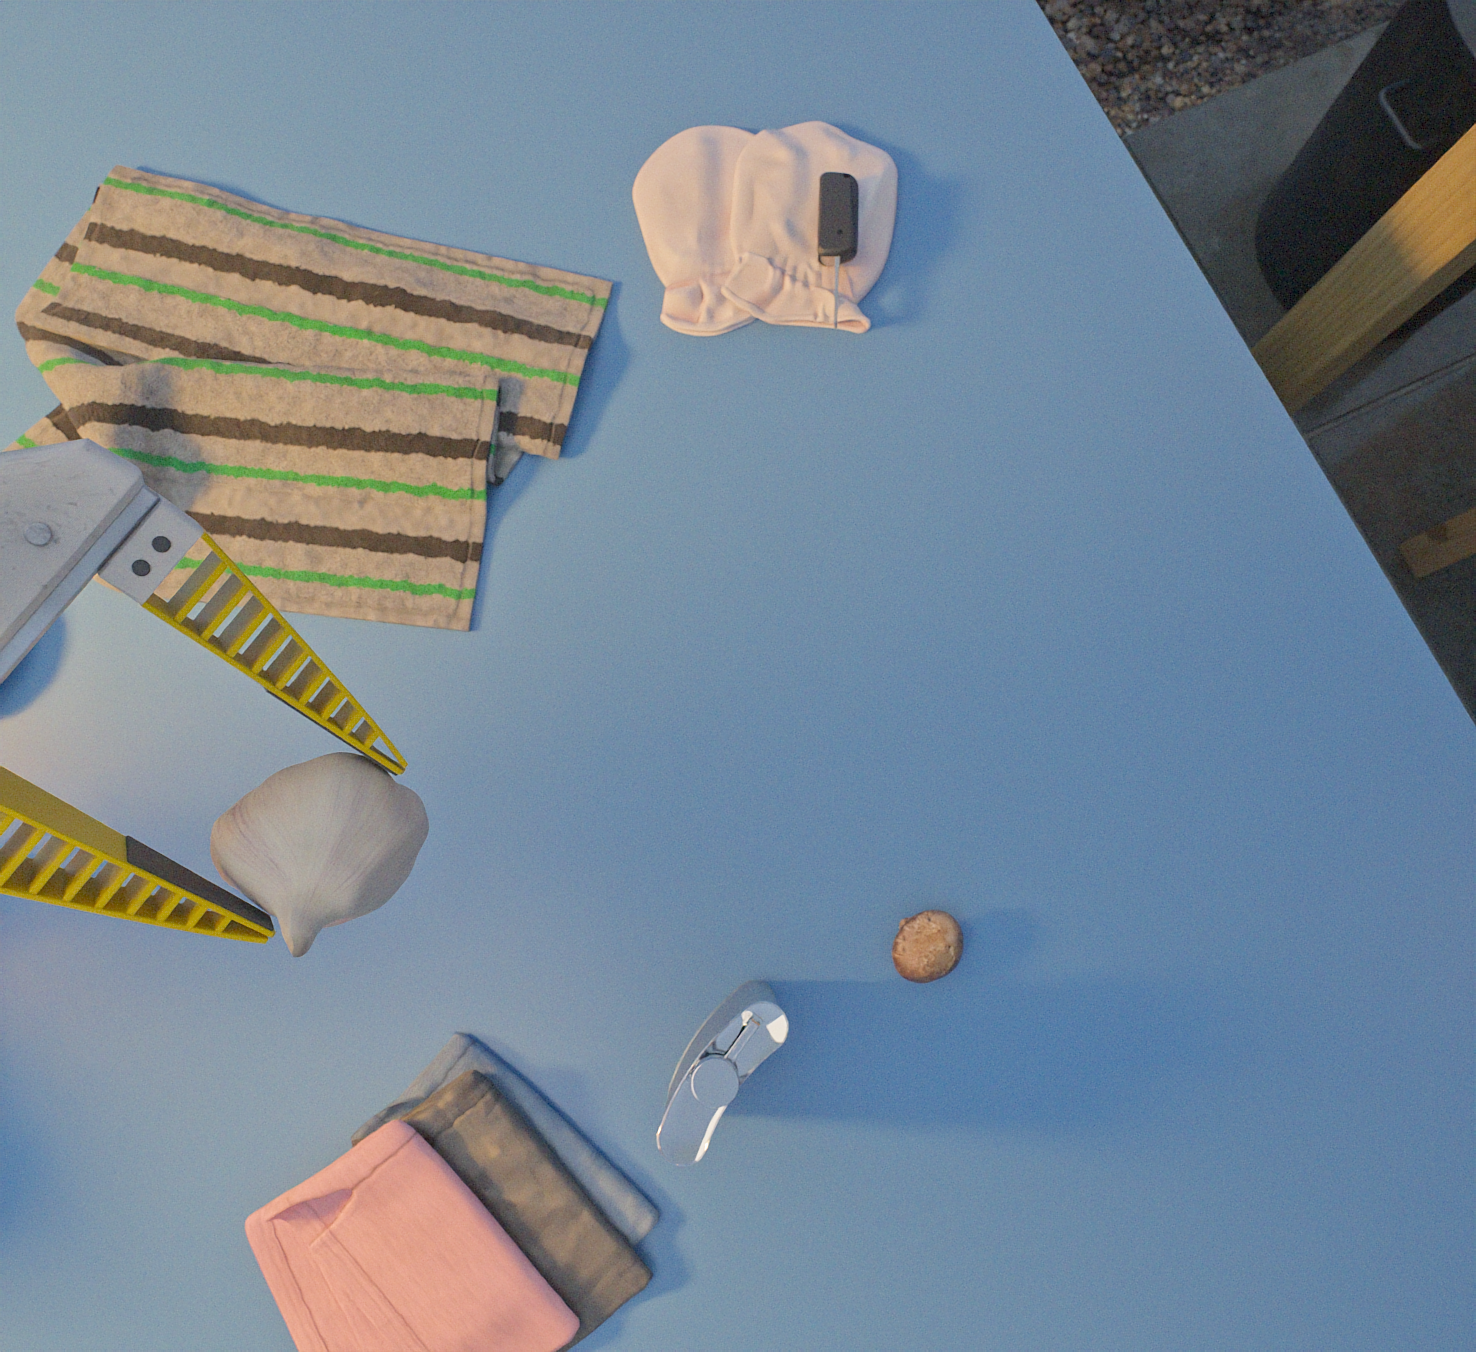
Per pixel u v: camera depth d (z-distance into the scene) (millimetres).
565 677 677
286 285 704
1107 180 738
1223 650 682
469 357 698
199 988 643
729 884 656
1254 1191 627
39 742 668
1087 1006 645
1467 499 1580
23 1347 609
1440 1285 619
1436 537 1487
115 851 283
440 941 649
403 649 679
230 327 702
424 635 681
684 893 655
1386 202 1364
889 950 650
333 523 689
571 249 727
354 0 759
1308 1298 618
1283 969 649
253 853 305
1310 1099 636
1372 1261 621
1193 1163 630
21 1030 638
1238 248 1647
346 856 310
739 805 664
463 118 744
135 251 711
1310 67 1701
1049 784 667
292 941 295
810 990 646
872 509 697
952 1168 629
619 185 735
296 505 691
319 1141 629
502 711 673
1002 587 688
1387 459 1590
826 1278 618
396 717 672
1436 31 1199
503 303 707
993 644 682
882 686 677
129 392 662
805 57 753
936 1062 639
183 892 293
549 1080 636
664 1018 642
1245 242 1648
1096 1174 629
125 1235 619
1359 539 695
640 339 716
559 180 736
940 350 716
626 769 667
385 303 701
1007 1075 638
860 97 748
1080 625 684
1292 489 701
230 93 746
